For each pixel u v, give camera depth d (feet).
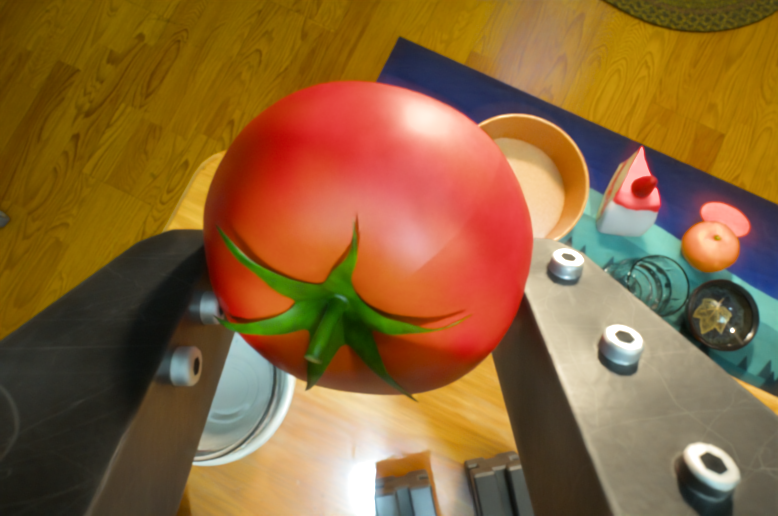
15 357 0.229
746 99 3.968
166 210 3.814
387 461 1.218
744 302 2.167
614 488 0.189
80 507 0.174
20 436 0.196
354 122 0.223
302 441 1.223
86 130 3.898
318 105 0.232
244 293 0.259
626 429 0.211
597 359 0.244
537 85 3.974
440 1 4.069
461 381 1.245
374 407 1.235
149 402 0.219
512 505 1.101
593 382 0.232
